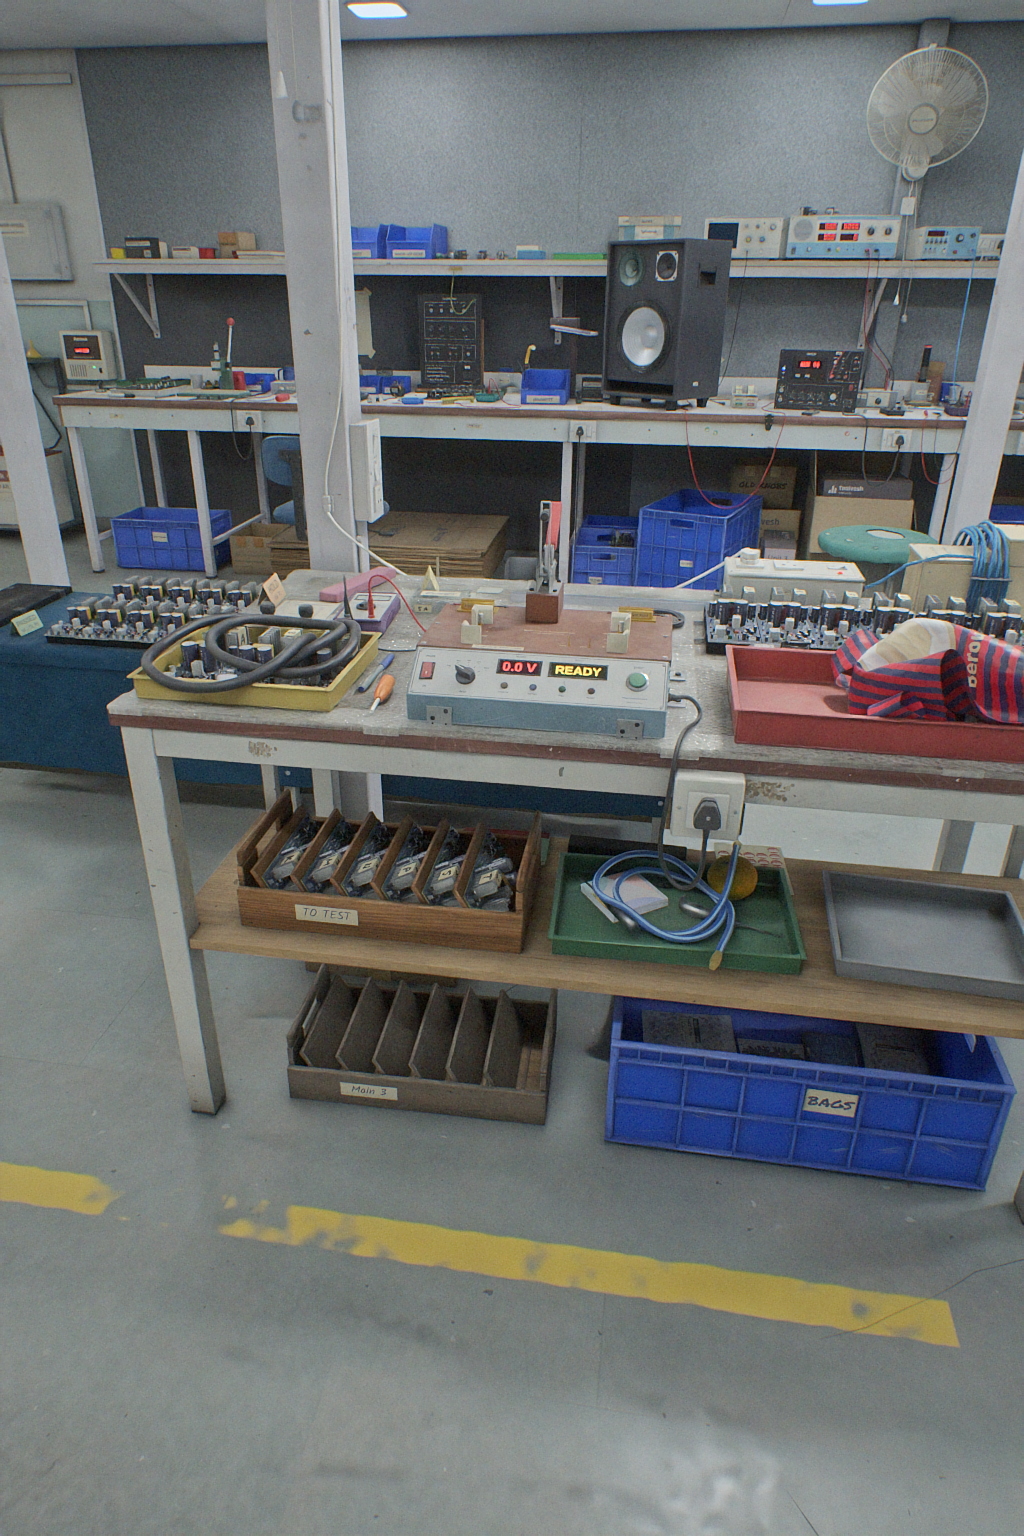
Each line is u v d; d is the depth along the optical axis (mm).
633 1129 1592
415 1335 1311
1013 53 4057
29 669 2366
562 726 1251
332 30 1634
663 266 3906
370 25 4165
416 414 4226
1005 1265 1413
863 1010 1359
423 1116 1660
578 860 1663
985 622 1566
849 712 1276
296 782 2384
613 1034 1528
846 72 4174
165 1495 1135
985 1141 1487
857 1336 1315
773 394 4556
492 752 1262
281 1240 1441
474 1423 1210
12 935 2116
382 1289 1371
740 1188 1531
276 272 4544
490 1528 1107
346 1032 1704
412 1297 1361
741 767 1215
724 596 1634
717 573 4236
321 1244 1435
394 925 1480
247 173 4718
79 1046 1807
